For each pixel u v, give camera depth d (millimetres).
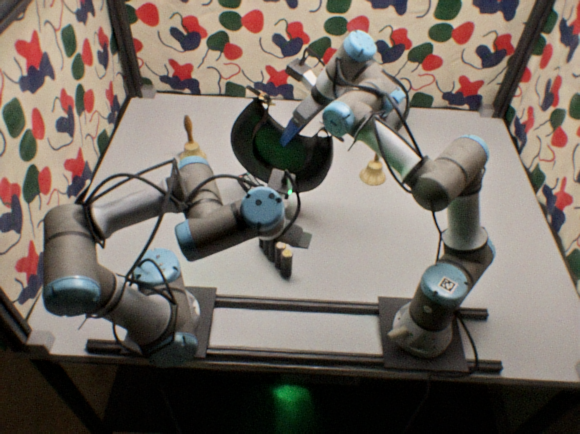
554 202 1349
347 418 1581
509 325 1130
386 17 1485
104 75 1482
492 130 1645
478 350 1083
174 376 1652
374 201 1389
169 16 1515
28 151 1067
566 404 1162
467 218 930
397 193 1415
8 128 993
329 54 1591
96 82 1410
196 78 1670
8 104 985
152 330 806
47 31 1128
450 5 1452
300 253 1249
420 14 1482
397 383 1669
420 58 1591
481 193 1431
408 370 1043
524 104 1558
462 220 935
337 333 1097
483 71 1610
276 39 1555
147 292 897
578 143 1247
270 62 1619
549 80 1427
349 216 1345
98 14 1415
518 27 1499
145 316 790
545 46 1461
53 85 1155
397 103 921
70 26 1234
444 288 912
